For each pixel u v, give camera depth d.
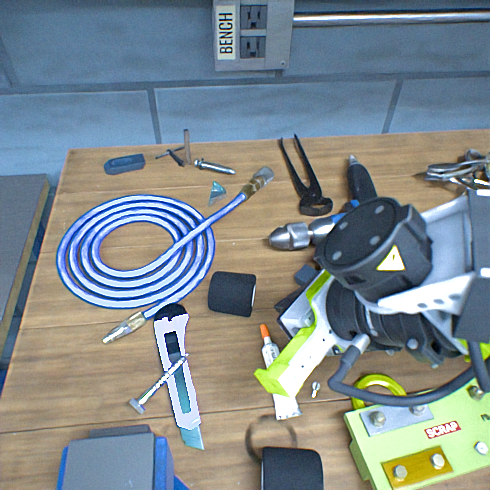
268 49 0.608
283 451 0.383
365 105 0.753
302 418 0.446
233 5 0.562
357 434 0.407
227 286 0.496
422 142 0.770
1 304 0.591
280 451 0.383
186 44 0.647
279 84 0.709
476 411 0.423
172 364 0.479
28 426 0.436
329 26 0.648
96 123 0.727
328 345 0.363
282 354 0.361
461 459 0.394
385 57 0.693
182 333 0.498
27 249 0.677
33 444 0.425
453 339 0.289
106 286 0.548
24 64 0.644
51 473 0.408
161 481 0.326
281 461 0.373
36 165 0.775
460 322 0.252
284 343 0.502
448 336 0.289
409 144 0.765
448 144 0.767
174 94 0.702
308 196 0.653
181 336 0.495
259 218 0.637
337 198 0.669
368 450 0.398
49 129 0.726
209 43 0.649
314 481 0.364
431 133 0.789
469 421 0.416
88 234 0.596
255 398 0.459
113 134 0.745
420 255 0.266
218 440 0.430
